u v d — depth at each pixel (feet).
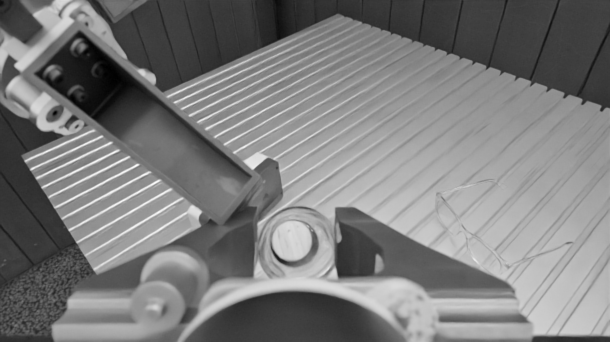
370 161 2.409
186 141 0.546
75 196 2.351
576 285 1.755
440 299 0.354
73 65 0.486
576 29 3.467
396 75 3.093
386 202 2.219
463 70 3.140
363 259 0.511
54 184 2.465
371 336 0.229
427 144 2.508
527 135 2.490
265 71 3.264
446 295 0.360
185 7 4.919
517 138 2.536
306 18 5.908
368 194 2.217
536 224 2.001
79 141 2.735
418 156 2.414
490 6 3.894
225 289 0.293
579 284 1.758
